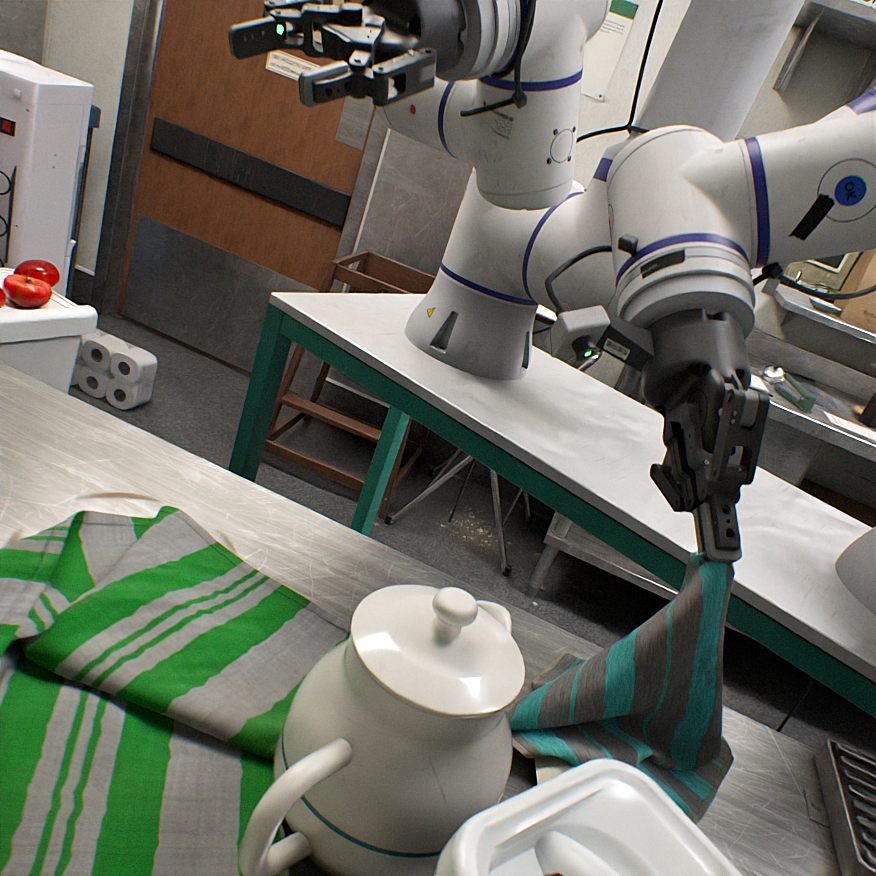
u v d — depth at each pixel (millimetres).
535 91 676
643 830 279
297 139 2730
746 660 2450
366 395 2928
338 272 2300
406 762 345
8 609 443
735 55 831
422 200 2629
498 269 1028
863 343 2386
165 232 2997
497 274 1033
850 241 559
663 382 526
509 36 609
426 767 346
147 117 2865
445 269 1077
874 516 2314
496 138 716
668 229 547
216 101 2770
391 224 2687
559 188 750
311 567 608
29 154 1788
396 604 382
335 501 2467
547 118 695
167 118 2844
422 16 561
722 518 478
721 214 554
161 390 2744
